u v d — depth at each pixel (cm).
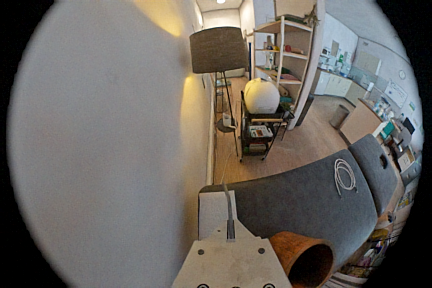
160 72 36.2
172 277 14.2
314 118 148.5
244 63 51.2
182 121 60.2
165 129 41.0
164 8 25.9
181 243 31.4
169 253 21.4
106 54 10.6
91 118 10.6
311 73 68.9
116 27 9.4
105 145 14.0
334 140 104.0
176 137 50.8
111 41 10.3
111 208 11.4
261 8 101.2
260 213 31.1
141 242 14.2
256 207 33.3
